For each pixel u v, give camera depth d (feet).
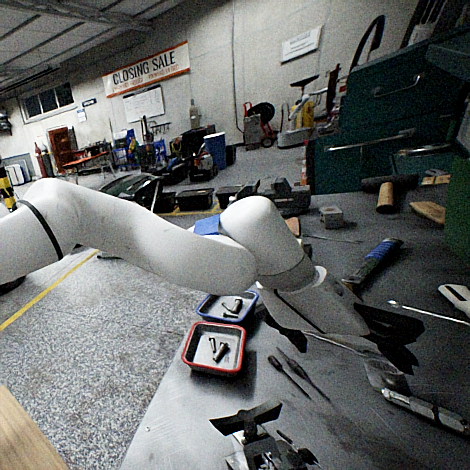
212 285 1.444
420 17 19.814
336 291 1.660
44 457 2.219
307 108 23.664
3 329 9.608
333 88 18.291
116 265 11.824
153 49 30.242
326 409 2.114
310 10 24.514
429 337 2.552
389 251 3.391
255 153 24.513
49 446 2.279
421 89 7.762
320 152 8.607
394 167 6.947
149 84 31.513
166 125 31.975
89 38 29.781
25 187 40.581
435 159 6.874
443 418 2.043
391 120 8.005
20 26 22.114
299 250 1.612
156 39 29.824
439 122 7.787
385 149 8.131
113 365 7.065
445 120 7.759
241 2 26.004
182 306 8.471
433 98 7.752
